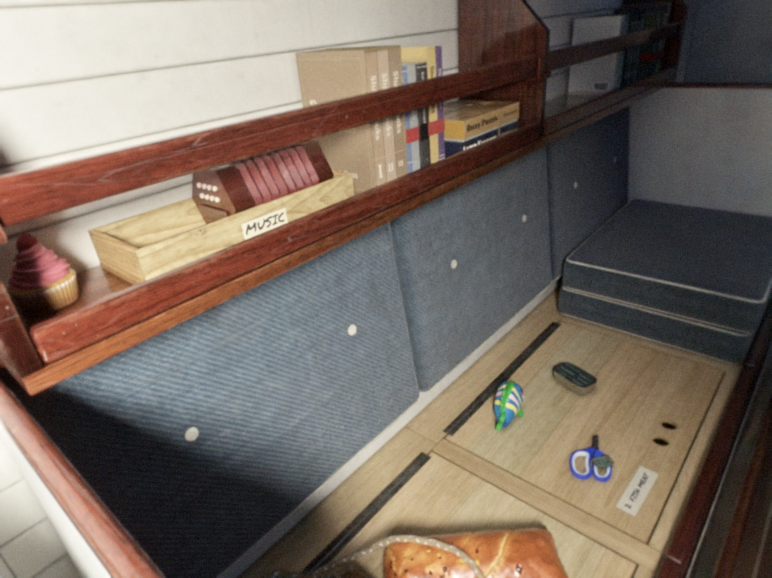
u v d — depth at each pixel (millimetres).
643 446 1118
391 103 708
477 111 983
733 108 1628
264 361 799
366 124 746
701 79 2450
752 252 1450
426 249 1062
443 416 1250
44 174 420
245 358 772
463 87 824
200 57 684
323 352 889
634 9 1597
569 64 1090
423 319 1090
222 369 746
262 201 670
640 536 933
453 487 1062
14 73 540
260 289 774
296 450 877
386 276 982
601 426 1180
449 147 945
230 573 906
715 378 1293
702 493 972
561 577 822
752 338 1364
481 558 830
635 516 970
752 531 1307
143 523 691
